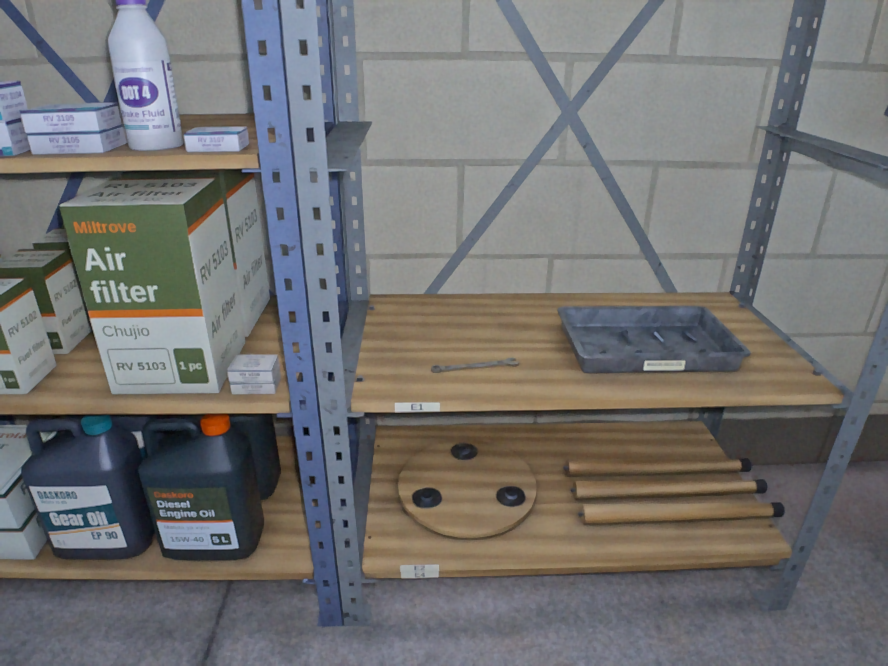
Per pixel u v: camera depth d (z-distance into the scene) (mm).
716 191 1244
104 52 1084
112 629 1140
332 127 1114
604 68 1119
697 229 1282
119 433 1075
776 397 956
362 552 1174
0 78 1094
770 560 1135
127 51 723
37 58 1085
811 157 1097
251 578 1108
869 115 1179
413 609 1197
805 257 1323
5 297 895
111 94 1109
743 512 1162
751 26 1098
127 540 1105
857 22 1097
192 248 846
